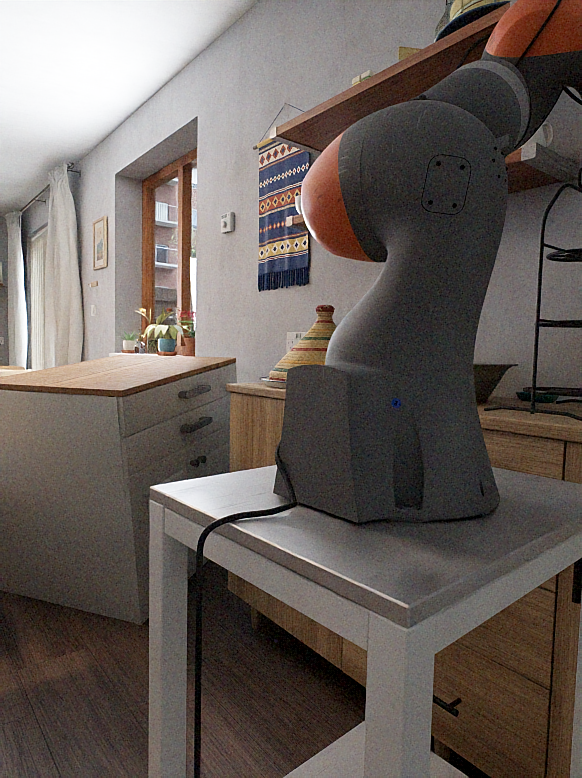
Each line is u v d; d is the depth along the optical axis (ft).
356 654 4.062
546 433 2.818
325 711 4.296
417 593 1.177
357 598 1.225
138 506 5.405
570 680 2.788
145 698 4.403
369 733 1.209
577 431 2.692
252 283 7.552
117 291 11.990
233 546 1.616
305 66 6.512
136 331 12.337
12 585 6.167
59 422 5.438
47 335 14.545
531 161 3.672
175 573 2.006
